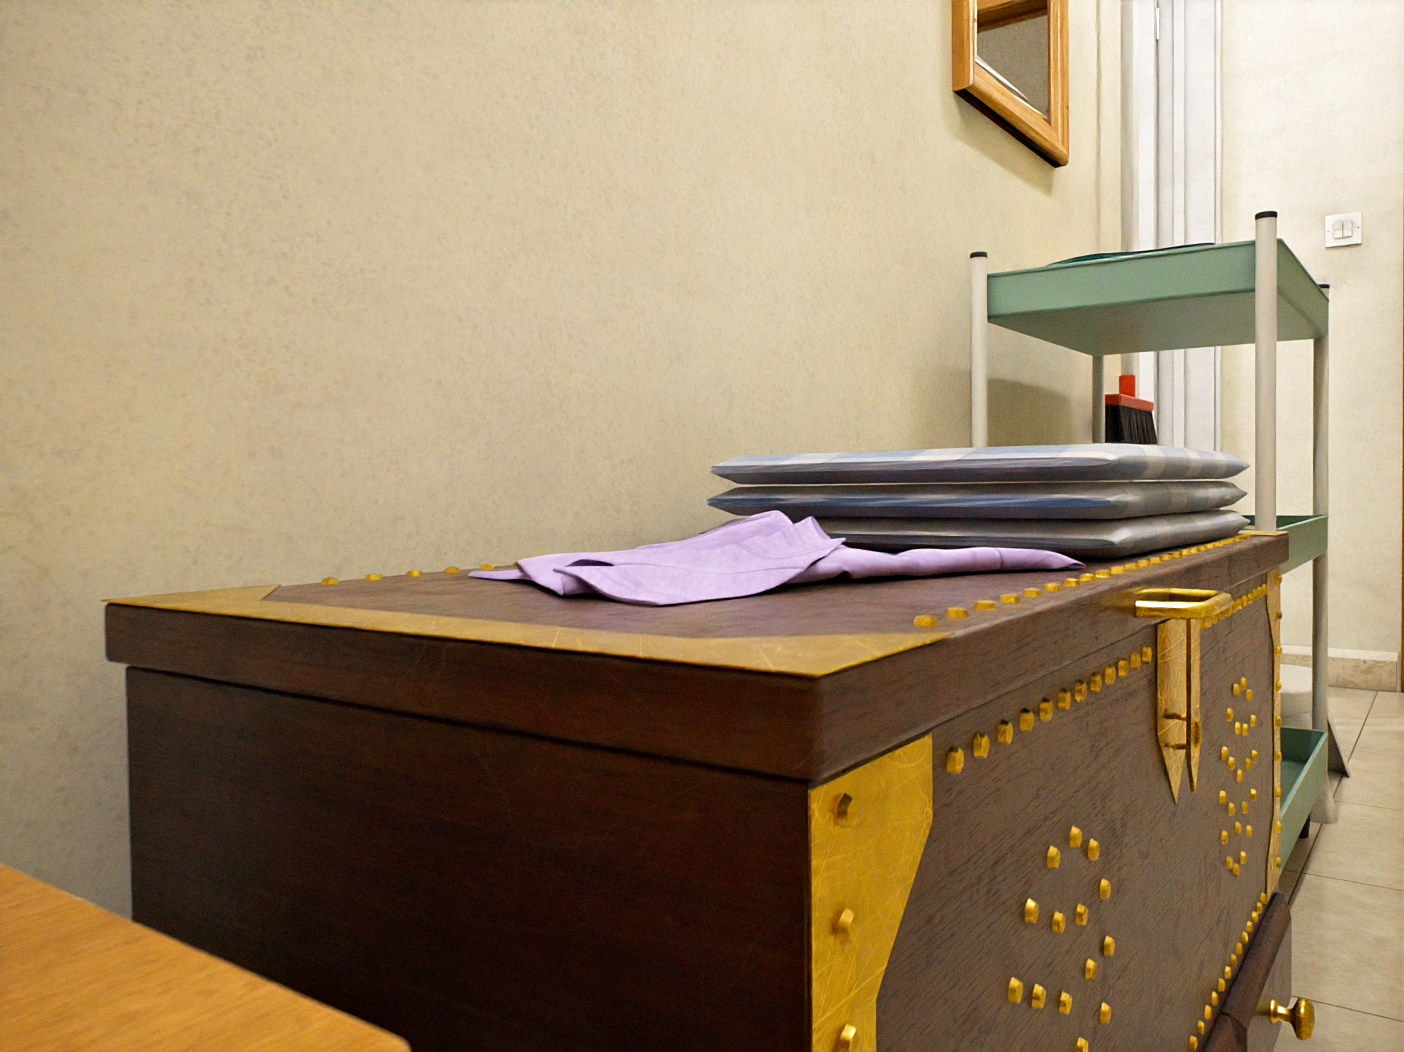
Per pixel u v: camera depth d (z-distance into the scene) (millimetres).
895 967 355
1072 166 1963
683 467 995
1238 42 3072
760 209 1101
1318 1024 1132
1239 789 892
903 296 1380
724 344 1049
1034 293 1421
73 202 559
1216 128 3053
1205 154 3066
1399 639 2889
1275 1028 958
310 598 527
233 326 632
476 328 787
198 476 615
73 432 560
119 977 284
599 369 898
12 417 536
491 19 797
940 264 1476
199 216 615
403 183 732
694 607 468
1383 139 2878
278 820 457
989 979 425
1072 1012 515
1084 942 531
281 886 457
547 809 366
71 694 560
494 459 802
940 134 1473
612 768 348
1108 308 1386
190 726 495
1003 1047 438
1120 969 586
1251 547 887
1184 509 850
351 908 430
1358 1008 1165
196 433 614
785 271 1141
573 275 871
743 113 1074
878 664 326
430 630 394
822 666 306
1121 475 724
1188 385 3109
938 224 1469
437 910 400
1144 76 3111
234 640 458
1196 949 752
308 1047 247
